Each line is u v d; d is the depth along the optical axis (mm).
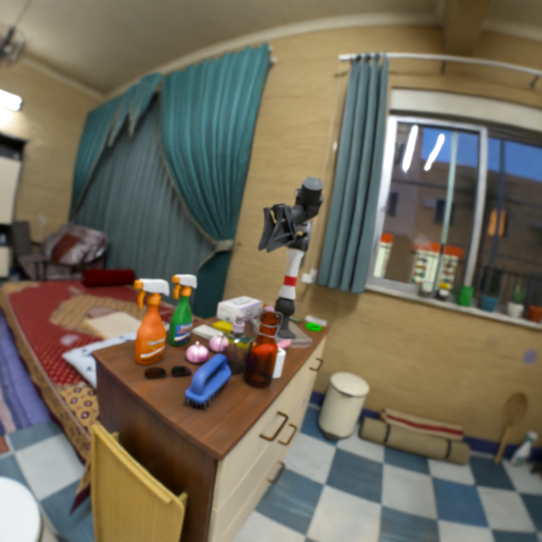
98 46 1907
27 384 969
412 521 675
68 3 1201
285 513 731
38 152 2505
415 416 1262
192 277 691
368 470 1003
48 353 825
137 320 1420
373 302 1452
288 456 1070
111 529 399
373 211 1324
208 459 355
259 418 457
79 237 2516
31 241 2479
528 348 1014
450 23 959
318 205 655
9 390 858
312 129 1632
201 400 413
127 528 376
